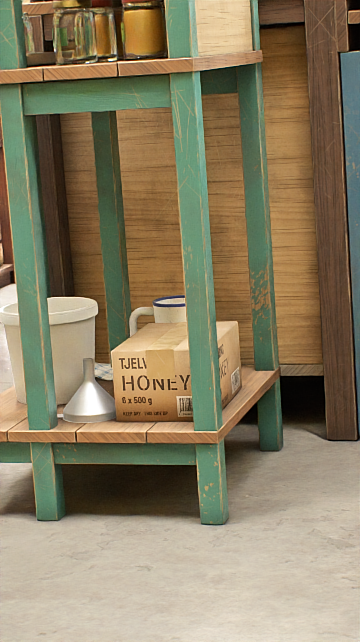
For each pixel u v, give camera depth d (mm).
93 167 3030
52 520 2558
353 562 2259
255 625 2043
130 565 2314
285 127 2908
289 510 2528
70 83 2404
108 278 2915
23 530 2521
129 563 2323
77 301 2809
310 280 2953
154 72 2352
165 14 2335
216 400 2443
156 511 2573
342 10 2772
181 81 2348
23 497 2708
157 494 2670
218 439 2444
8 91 2429
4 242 5225
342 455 2834
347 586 2163
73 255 3079
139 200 3017
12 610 2161
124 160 3010
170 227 3011
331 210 2851
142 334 2646
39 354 2504
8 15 2404
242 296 2998
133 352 2515
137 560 2334
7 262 5236
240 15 2665
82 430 2511
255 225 2814
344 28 2778
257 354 2863
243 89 2770
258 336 2855
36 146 2931
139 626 2069
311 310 2965
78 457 2528
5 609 2167
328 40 2790
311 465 2782
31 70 2407
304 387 3401
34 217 2472
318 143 2833
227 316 3014
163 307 2790
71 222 3066
